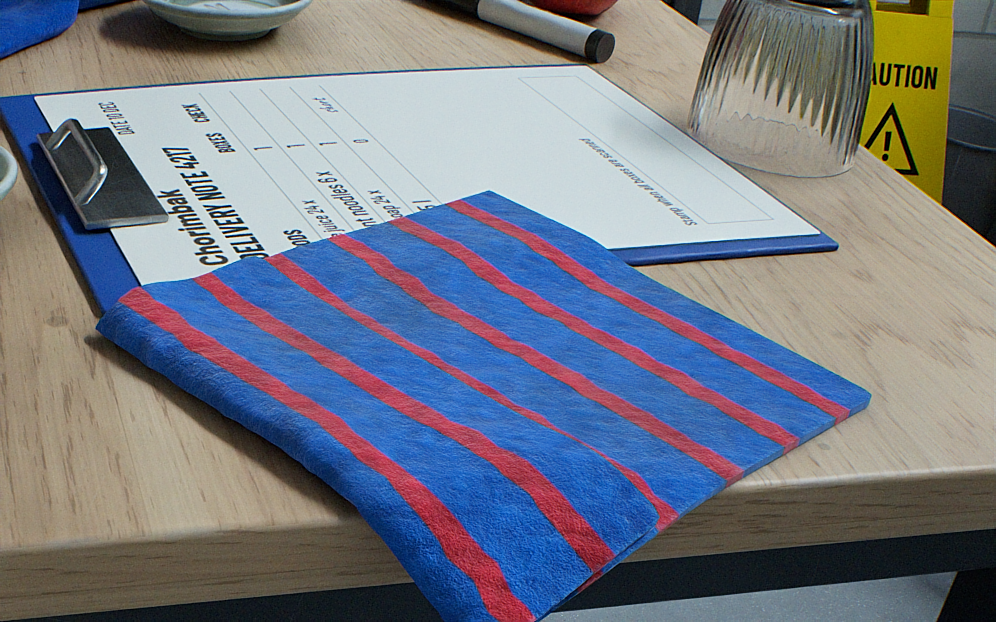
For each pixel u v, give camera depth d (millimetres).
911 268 590
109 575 425
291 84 702
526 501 432
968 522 483
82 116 658
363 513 427
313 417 448
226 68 731
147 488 437
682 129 699
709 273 571
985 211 2627
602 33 763
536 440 450
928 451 475
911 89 2369
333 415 452
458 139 655
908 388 508
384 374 480
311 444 440
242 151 631
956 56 2687
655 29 831
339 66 742
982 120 2693
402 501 426
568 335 515
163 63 734
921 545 522
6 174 557
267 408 454
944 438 482
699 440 465
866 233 615
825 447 473
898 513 473
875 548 518
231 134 646
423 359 490
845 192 650
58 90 698
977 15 2635
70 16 758
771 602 1870
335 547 435
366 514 426
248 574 435
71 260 552
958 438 483
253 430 454
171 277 533
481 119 677
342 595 481
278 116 667
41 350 498
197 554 426
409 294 531
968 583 572
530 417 470
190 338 484
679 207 609
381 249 551
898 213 636
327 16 810
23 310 520
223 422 467
